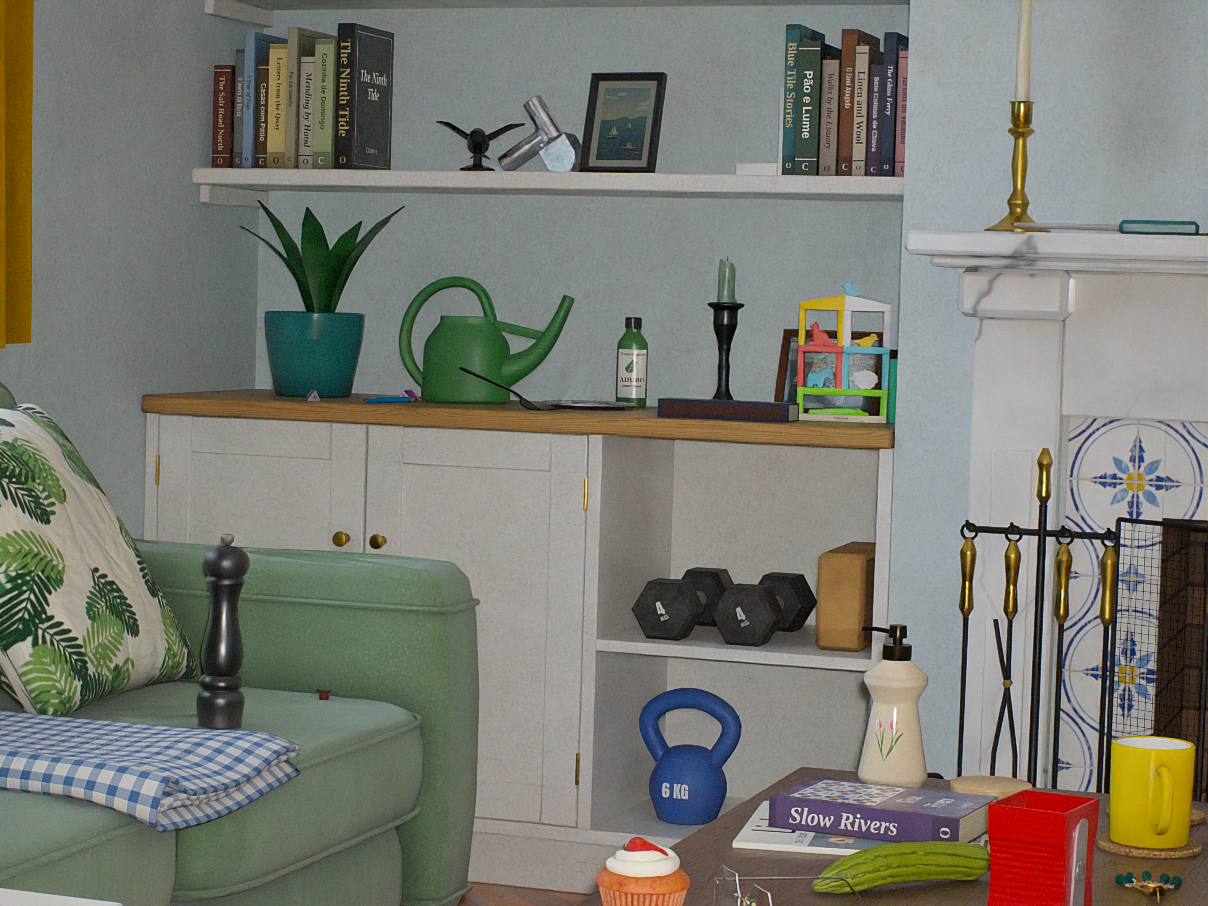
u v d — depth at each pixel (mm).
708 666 4402
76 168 4074
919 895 2286
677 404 4051
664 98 4259
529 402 4182
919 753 2770
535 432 4095
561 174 4203
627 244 4445
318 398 4244
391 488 4176
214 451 4278
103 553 3169
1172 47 3738
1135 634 3782
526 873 4170
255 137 4426
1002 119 3824
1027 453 3787
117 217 4201
